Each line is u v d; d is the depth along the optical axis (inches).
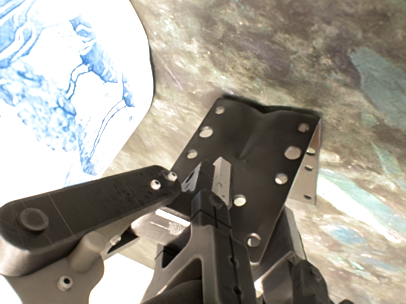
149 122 10.75
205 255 3.47
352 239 10.45
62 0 6.27
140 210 3.45
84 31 6.56
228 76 7.75
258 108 8.07
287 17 6.04
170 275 3.87
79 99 6.60
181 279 3.80
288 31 6.24
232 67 7.49
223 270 3.23
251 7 6.22
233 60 7.33
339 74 6.42
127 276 46.17
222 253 3.42
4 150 5.53
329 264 12.38
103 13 6.89
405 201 8.15
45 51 5.99
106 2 6.94
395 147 7.09
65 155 6.60
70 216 2.81
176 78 8.61
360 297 13.26
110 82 7.22
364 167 7.93
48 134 6.15
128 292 44.70
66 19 6.29
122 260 47.88
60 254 2.70
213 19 6.78
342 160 8.09
